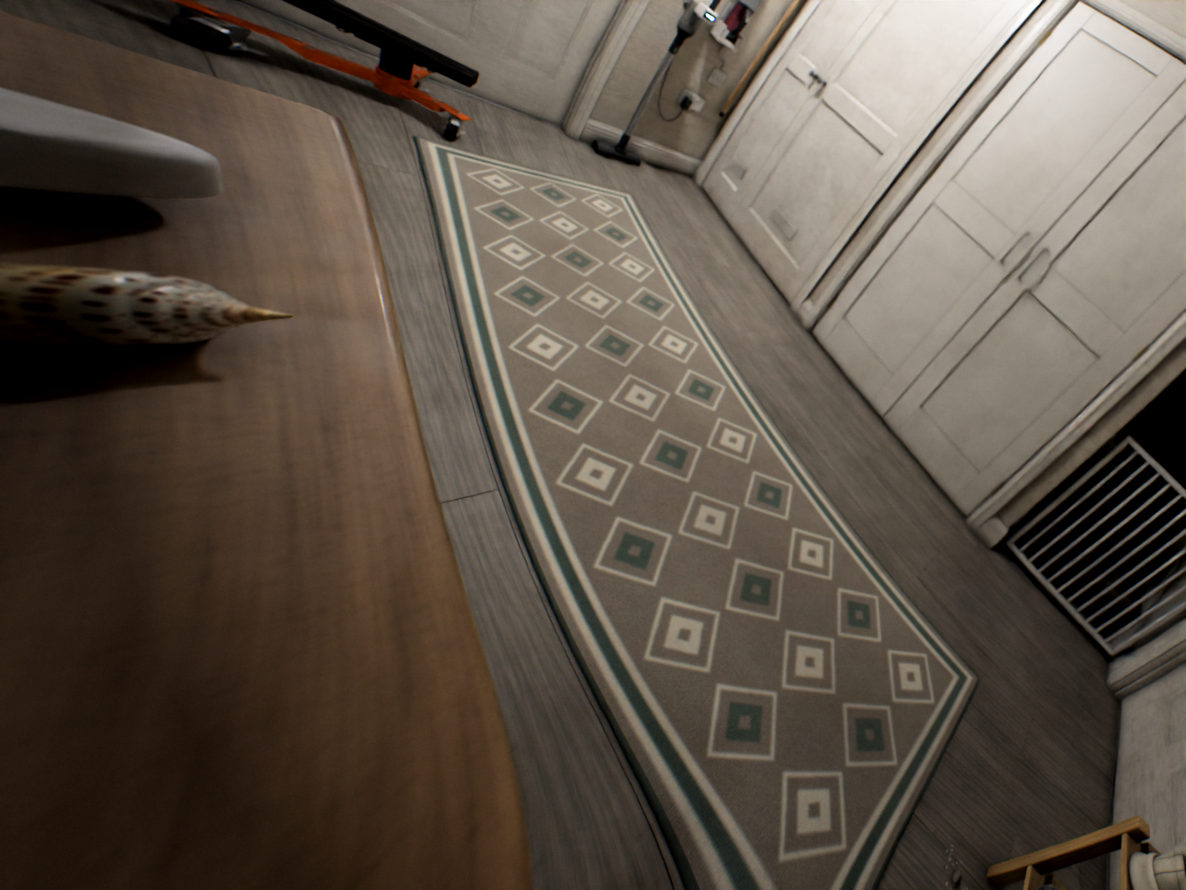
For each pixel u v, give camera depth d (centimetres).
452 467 60.3
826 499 130.4
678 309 146.2
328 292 14.8
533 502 67.6
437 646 10.6
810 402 163.7
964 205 175.6
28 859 8.1
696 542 89.6
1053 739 110.6
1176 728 111.7
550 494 71.5
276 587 10.1
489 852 9.2
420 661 10.3
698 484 101.8
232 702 9.1
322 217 16.7
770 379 156.7
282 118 19.1
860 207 194.0
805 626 92.6
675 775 52.8
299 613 9.9
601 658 58.1
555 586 60.7
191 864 8.3
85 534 9.8
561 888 41.2
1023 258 167.4
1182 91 145.6
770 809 57.3
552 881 41.2
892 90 189.8
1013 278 168.1
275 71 91.2
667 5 162.0
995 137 171.5
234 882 8.3
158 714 8.9
